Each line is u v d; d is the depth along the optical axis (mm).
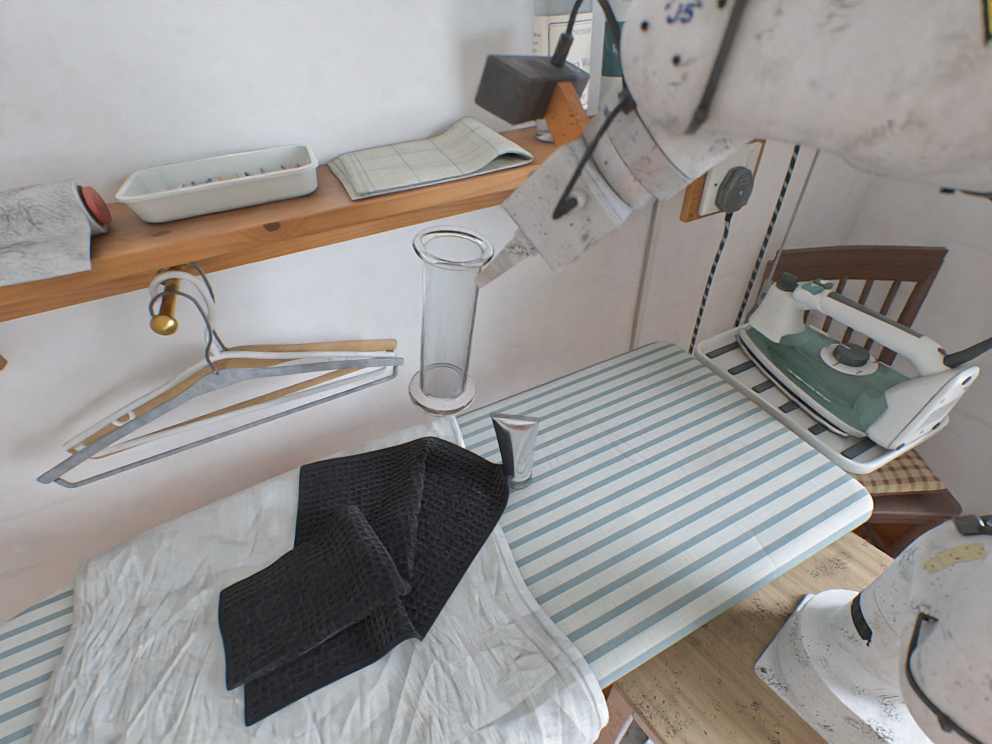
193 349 614
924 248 948
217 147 497
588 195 263
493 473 568
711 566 467
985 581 196
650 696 470
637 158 262
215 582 483
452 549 492
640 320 983
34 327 521
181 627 450
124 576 488
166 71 445
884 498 954
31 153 437
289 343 671
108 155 462
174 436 677
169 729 386
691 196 626
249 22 450
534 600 447
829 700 411
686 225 892
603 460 578
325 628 425
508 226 717
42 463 616
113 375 589
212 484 759
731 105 191
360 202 439
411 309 728
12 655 441
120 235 410
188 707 398
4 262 340
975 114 153
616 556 481
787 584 547
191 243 395
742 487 536
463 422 643
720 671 483
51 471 481
